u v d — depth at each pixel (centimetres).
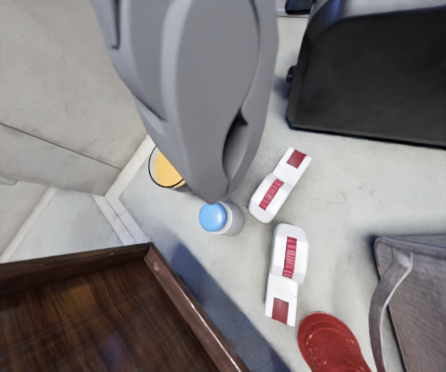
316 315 22.1
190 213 32.8
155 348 13.7
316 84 19.5
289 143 29.2
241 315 25.7
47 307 11.2
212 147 8.3
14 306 10.2
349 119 22.3
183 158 7.7
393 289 15.0
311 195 26.2
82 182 36.5
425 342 15.0
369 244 22.4
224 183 11.9
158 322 15.8
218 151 8.8
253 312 25.3
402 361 19.1
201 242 30.7
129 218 38.1
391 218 22.2
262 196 21.8
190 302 18.6
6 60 20.7
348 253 22.9
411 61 14.3
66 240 43.6
